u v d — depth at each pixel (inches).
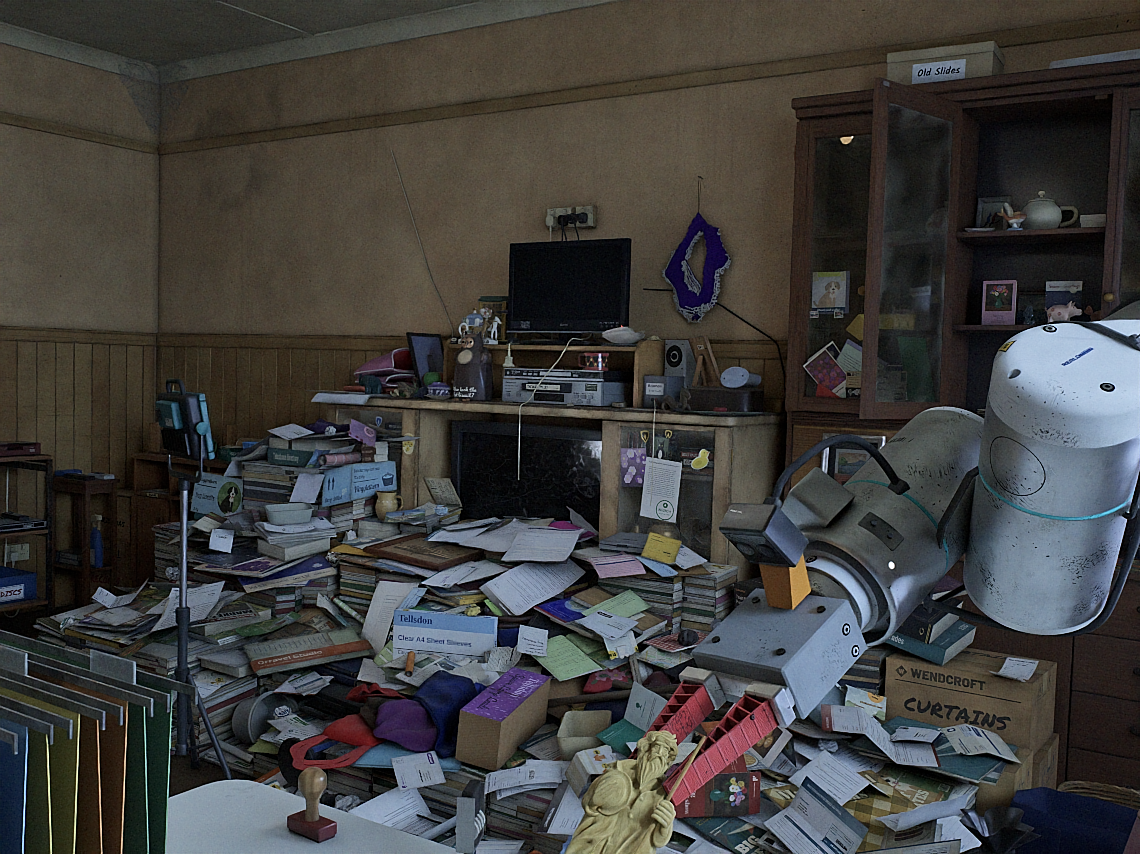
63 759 30.96
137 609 154.15
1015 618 31.29
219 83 220.78
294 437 165.78
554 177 177.66
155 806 33.39
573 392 155.51
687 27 163.86
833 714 108.97
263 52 211.41
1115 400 26.60
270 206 213.91
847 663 29.17
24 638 37.41
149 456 209.21
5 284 206.22
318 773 47.32
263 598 157.99
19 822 29.51
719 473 140.82
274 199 213.24
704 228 162.08
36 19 197.85
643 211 168.95
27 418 210.74
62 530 218.01
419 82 192.41
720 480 140.77
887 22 147.68
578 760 105.52
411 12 187.76
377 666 141.35
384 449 168.87
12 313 207.64
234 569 153.71
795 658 27.95
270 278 214.57
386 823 108.22
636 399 153.47
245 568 154.08
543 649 127.75
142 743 32.39
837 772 100.46
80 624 152.80
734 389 146.95
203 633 147.58
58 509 217.06
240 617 150.01
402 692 125.91
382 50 196.84
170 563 176.15
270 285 214.64
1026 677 113.36
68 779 30.81
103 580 217.91
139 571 211.61
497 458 166.51
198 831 47.65
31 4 189.41
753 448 145.90
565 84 175.93
